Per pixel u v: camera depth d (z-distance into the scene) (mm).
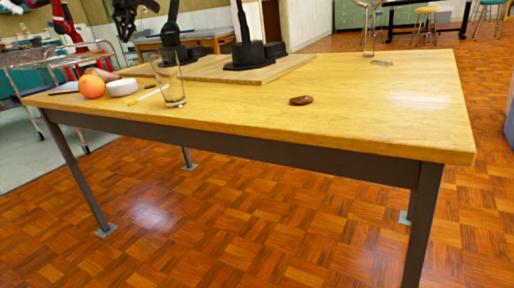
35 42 3225
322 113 565
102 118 919
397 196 1411
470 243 1109
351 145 464
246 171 1807
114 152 2343
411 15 6585
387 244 1155
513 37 4371
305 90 722
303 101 617
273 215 1400
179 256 1238
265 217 1395
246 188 1638
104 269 1226
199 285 1093
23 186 2007
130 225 1470
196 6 4615
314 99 649
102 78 990
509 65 3114
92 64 5898
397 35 5983
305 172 1711
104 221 1425
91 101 912
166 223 1449
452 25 6268
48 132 3046
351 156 516
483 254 1058
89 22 6226
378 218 1292
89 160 2263
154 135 811
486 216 1222
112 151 2367
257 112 619
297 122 540
